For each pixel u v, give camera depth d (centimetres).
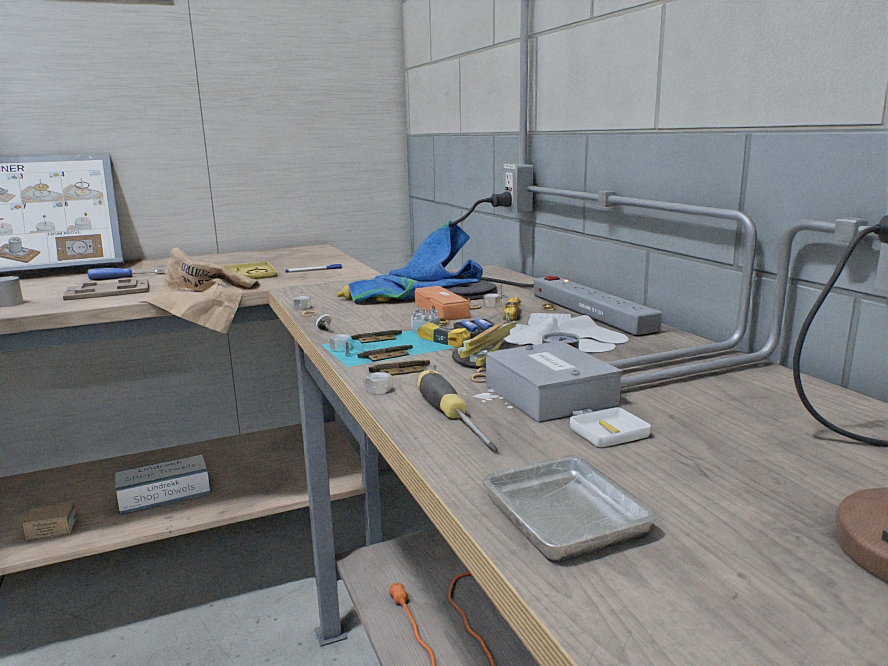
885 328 83.5
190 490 186.1
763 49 94.4
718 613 47.6
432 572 162.3
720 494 62.9
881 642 44.5
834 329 90.0
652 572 52.1
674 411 81.4
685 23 106.9
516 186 152.1
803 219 89.5
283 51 206.0
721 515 59.5
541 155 151.2
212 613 183.0
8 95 182.4
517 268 168.4
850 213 85.7
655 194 118.6
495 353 89.5
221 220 211.5
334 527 221.7
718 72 102.2
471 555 57.7
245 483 194.0
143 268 191.4
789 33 90.3
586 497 62.2
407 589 156.5
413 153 223.8
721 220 105.5
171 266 159.0
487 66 168.9
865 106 82.1
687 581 51.0
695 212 106.5
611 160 128.6
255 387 229.4
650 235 121.2
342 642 171.4
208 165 206.0
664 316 120.6
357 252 231.1
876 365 85.2
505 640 140.1
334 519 226.3
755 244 97.7
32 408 204.4
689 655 43.9
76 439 211.5
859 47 81.9
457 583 158.1
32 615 184.0
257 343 225.8
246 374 227.1
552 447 73.0
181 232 207.9
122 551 211.6
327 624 170.5
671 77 111.3
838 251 87.9
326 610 169.3
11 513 181.4
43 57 183.3
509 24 156.4
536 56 147.7
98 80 189.5
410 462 70.7
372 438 83.5
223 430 228.9
